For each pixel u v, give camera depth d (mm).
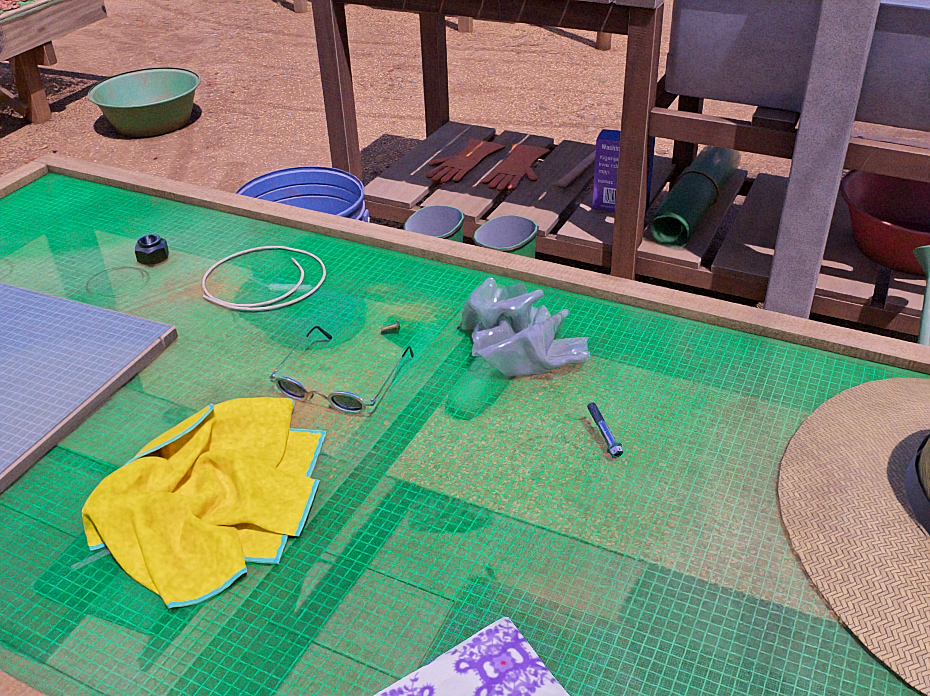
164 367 1059
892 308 2008
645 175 2112
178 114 3354
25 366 1030
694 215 2192
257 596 809
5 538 844
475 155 2667
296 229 1320
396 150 3190
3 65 4120
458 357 1059
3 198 1435
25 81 3404
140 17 4680
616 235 2203
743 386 1000
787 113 1913
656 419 960
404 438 1020
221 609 773
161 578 780
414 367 1046
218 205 1369
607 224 2328
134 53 4187
